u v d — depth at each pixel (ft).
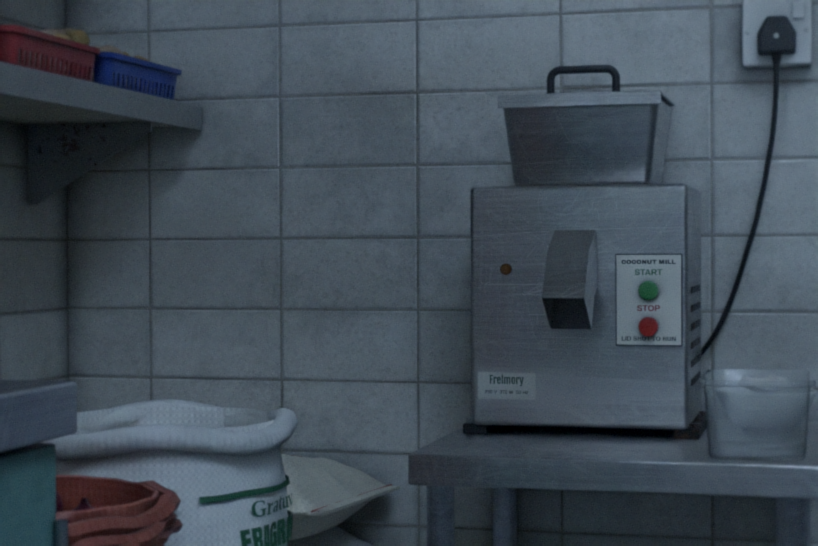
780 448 5.810
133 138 7.101
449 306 7.151
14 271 7.127
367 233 7.245
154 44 7.500
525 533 7.077
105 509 4.130
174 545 4.879
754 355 6.810
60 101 6.011
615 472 5.524
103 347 7.590
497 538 6.914
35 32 5.904
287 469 6.377
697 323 6.435
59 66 6.148
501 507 6.901
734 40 6.812
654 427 6.096
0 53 5.782
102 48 6.744
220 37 7.414
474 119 7.109
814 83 6.729
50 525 3.364
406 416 7.210
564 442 6.018
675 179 6.885
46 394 3.279
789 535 5.423
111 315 7.576
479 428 6.301
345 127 7.264
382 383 7.237
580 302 6.065
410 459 5.713
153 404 5.640
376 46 7.221
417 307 7.189
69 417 3.378
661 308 6.063
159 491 4.480
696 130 6.859
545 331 6.194
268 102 7.358
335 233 7.284
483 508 7.124
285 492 5.261
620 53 6.938
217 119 7.424
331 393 7.300
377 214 7.231
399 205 7.204
